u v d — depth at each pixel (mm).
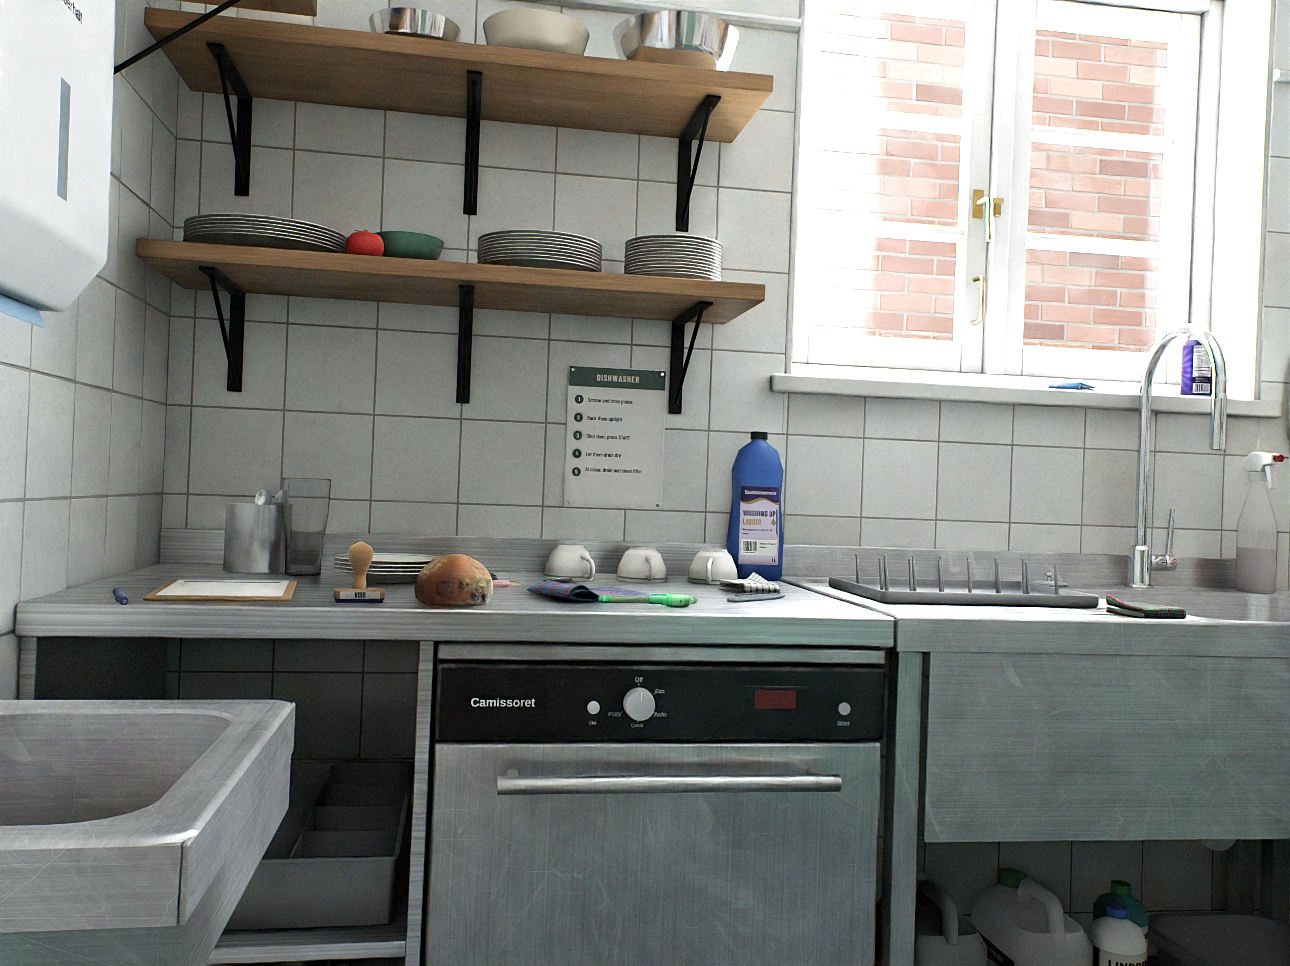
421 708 1381
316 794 1762
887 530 2118
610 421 2023
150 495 1826
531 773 1398
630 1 2019
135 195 1691
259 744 848
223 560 1778
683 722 1427
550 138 2010
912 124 2313
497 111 1937
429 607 1381
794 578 2035
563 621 1391
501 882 1391
